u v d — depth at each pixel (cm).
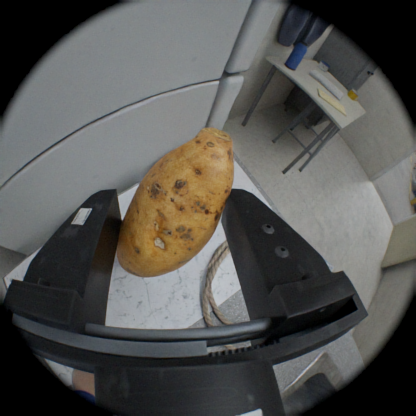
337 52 106.1
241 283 9.5
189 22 14.1
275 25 78.0
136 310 29.3
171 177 9.7
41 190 21.6
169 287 31.8
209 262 34.2
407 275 115.4
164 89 22.7
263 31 19.6
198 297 32.2
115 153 28.0
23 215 21.5
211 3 12.3
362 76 111.7
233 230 10.9
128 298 29.6
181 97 26.2
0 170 12.8
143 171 38.5
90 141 22.1
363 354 90.7
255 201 11.3
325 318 6.7
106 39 11.2
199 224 10.1
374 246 165.1
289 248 8.5
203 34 16.7
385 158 164.6
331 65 121.6
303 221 151.0
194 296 32.1
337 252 149.6
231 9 14.0
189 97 27.2
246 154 159.9
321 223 154.9
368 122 163.2
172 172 9.7
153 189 9.9
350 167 193.9
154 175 10.2
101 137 23.0
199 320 31.0
